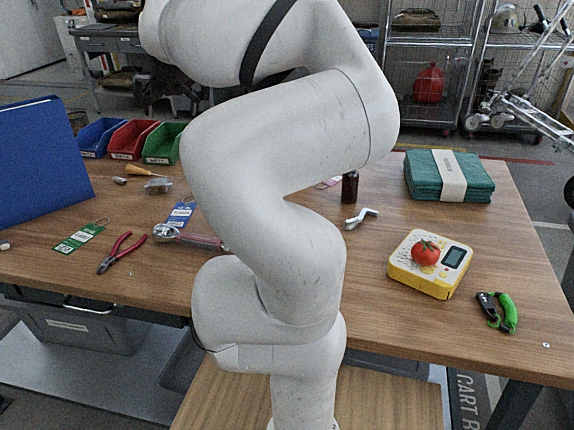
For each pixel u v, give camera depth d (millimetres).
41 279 872
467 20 3615
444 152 1192
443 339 711
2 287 1014
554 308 763
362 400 717
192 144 268
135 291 833
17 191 1017
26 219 1059
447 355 685
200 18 303
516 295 793
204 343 419
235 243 276
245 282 393
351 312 769
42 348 1463
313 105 280
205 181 262
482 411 1463
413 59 3839
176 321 907
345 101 285
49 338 1459
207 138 266
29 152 997
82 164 1094
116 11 3948
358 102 286
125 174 1267
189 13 305
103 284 853
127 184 1213
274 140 271
